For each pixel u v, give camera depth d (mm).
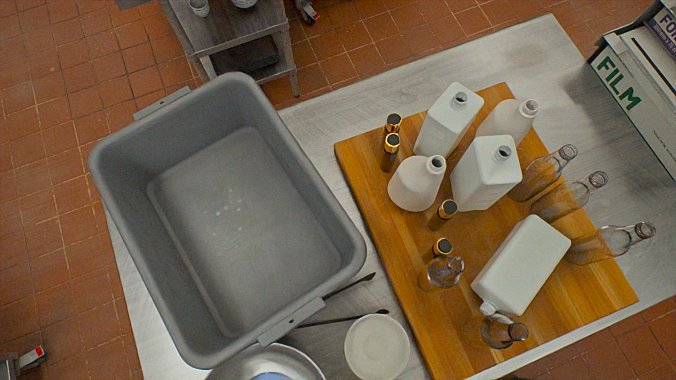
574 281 819
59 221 1874
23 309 1749
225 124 934
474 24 2194
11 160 1974
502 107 794
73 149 1988
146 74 2118
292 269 871
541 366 1654
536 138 920
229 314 843
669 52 916
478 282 763
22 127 2028
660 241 884
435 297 812
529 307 804
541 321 795
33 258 1820
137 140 821
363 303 851
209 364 658
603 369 1647
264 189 929
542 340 784
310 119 989
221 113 898
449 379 765
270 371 807
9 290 1775
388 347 790
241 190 929
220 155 957
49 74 2128
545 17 1077
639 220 900
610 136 965
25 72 2132
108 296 1763
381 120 986
